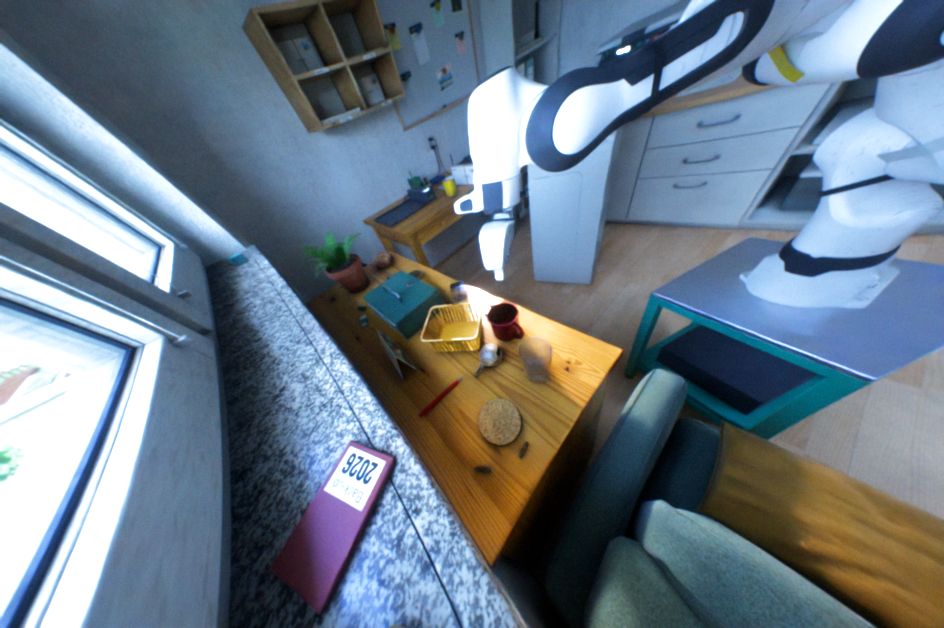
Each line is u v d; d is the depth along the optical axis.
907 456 0.933
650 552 0.388
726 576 0.340
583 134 0.337
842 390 0.645
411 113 1.823
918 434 0.962
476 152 0.428
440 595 0.209
